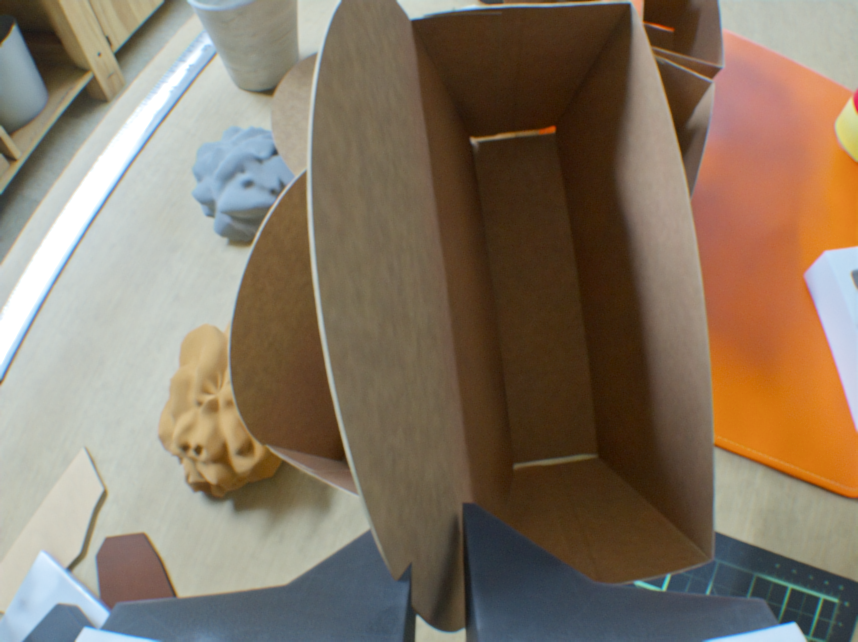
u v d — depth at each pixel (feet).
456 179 0.556
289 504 1.008
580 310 0.679
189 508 1.002
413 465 0.318
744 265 1.179
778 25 1.568
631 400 0.576
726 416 1.045
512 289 0.685
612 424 0.627
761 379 1.073
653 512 0.530
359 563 0.289
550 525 0.545
